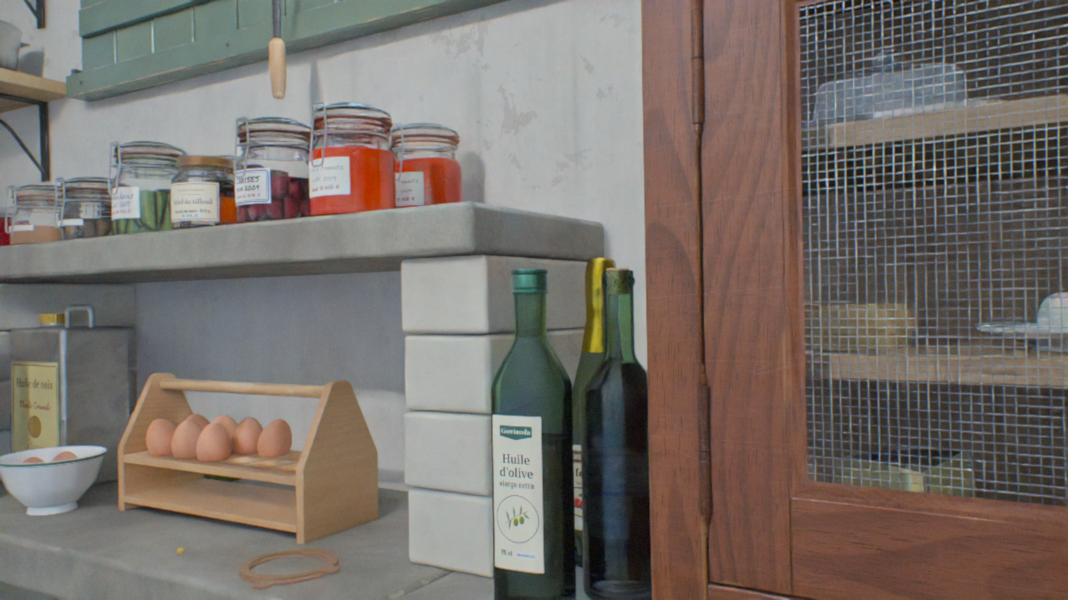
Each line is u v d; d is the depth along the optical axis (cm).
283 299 135.5
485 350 81.6
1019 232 78.5
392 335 123.2
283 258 93.5
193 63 139.0
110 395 130.7
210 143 144.7
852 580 56.0
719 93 60.6
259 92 138.0
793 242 58.2
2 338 135.9
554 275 92.6
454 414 83.8
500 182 112.8
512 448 71.0
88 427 127.9
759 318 59.2
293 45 128.8
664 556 63.1
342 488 99.7
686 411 62.1
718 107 60.7
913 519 54.0
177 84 149.3
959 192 81.1
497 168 113.0
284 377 135.5
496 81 113.0
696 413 61.7
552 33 108.3
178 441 108.8
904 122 58.0
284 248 93.3
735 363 60.1
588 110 105.6
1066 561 49.8
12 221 127.8
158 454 111.6
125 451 112.9
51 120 170.6
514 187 111.6
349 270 115.9
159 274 118.5
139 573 87.8
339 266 103.9
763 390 59.1
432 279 84.5
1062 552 49.9
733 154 60.1
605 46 104.2
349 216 88.2
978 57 80.2
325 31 123.0
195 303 147.2
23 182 176.4
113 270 110.7
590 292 85.6
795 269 58.2
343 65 128.0
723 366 60.6
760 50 59.0
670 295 62.7
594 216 105.2
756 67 59.2
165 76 145.1
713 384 61.0
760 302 59.1
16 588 137.2
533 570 70.2
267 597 78.0
